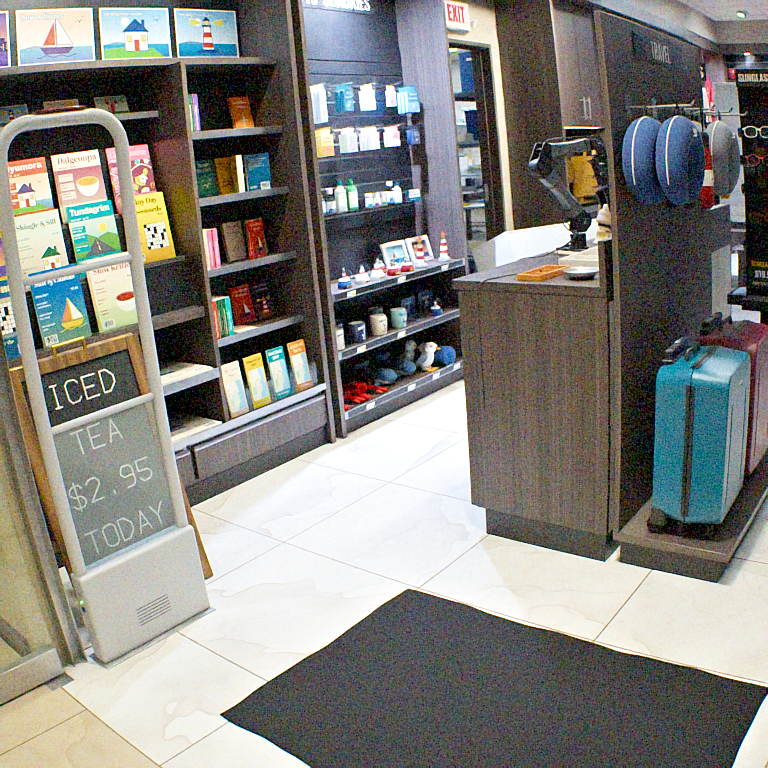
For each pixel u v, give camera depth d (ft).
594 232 15.896
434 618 7.316
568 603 7.310
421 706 6.040
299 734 5.803
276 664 6.801
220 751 5.641
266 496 10.550
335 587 8.082
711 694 5.593
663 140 6.435
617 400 7.398
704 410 6.940
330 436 12.285
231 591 8.146
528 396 8.060
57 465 6.370
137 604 7.083
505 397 8.252
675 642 6.407
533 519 8.440
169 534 7.395
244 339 12.048
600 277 7.158
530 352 7.900
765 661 5.855
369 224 14.033
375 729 5.804
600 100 18.591
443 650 6.787
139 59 9.069
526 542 8.587
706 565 7.251
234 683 6.543
